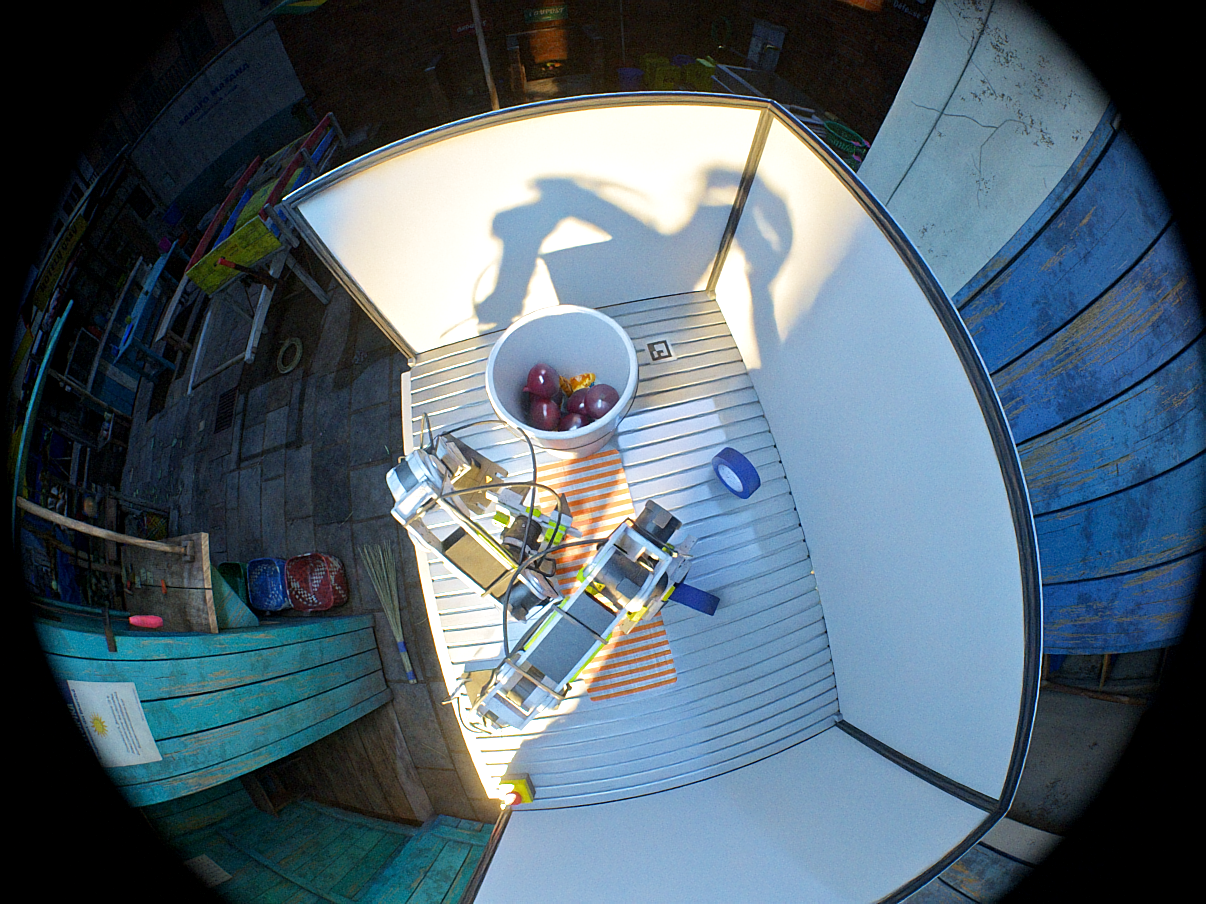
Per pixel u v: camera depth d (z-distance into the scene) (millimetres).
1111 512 156
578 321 738
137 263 1489
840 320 545
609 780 647
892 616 511
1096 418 188
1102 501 176
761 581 799
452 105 2644
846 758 515
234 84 1093
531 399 859
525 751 670
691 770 662
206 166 1774
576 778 648
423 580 797
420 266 688
